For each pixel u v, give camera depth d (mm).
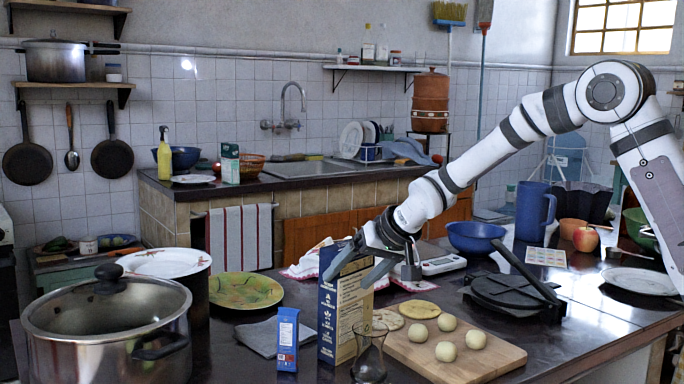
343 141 3205
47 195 2510
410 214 807
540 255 1606
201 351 1005
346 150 3174
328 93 3254
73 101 2493
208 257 1137
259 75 2985
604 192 1844
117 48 2546
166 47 2661
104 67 2544
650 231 1329
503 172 4291
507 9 3985
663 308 1257
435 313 1131
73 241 2558
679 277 572
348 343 980
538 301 1187
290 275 1386
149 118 2701
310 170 3110
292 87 3112
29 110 2407
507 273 1455
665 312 1235
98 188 2629
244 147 3015
